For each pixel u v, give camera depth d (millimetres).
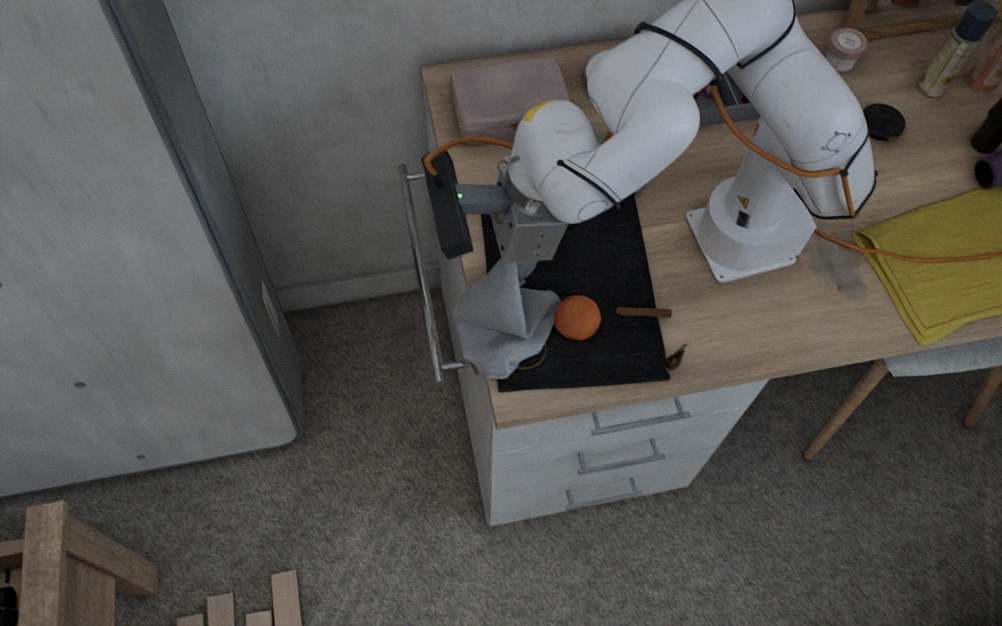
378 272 1963
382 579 1721
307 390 1920
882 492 1825
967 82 1393
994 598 1721
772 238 1149
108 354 1428
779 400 1926
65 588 1320
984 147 1312
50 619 1239
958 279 1208
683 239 1237
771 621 1693
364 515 1784
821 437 1785
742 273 1203
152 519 1772
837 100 774
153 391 1535
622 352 1142
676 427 1369
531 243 910
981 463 1861
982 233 1247
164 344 1431
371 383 1931
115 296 1303
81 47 951
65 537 1310
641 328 1160
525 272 1078
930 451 1873
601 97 790
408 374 1943
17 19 908
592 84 800
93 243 1202
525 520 1784
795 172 837
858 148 826
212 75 1345
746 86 831
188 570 1723
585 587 1719
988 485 1837
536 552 1752
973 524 1795
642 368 1130
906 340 1161
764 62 806
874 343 1158
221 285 1337
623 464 1372
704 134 1334
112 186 1124
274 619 1667
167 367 1480
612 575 1732
